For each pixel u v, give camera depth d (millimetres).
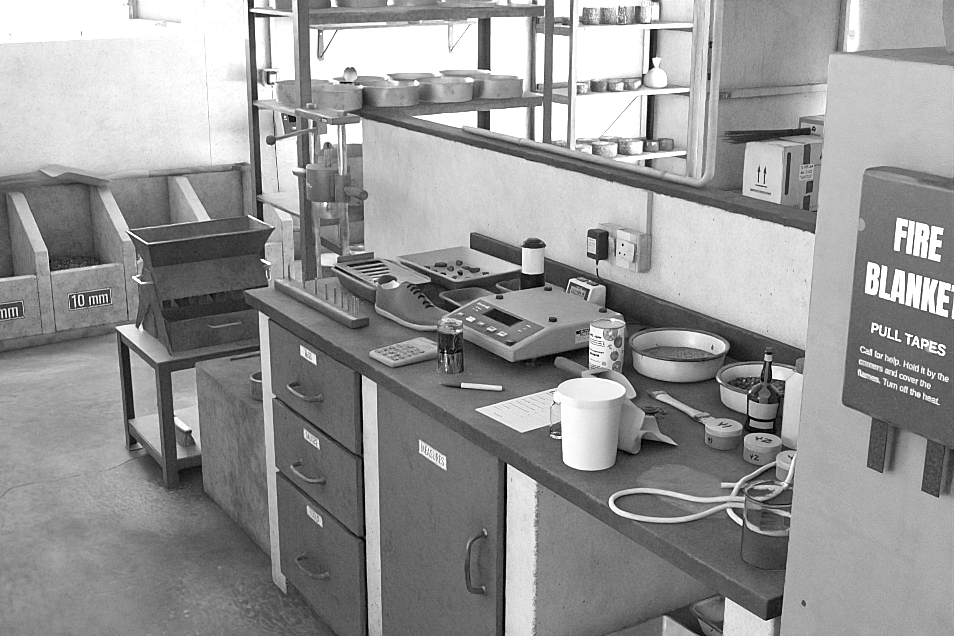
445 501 2534
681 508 2025
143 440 4271
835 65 1467
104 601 3412
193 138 6285
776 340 2649
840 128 1476
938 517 1441
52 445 4465
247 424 3644
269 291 3260
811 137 6180
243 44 6302
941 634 1462
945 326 1343
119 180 6072
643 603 2496
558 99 7101
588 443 2151
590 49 7474
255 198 4457
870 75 1426
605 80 7355
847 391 1477
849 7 6365
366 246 4235
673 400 2469
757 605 1759
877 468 1479
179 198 6086
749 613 1821
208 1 6148
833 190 1501
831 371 1549
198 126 6284
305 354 3025
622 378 2551
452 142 3656
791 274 2590
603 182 3079
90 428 4623
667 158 7805
